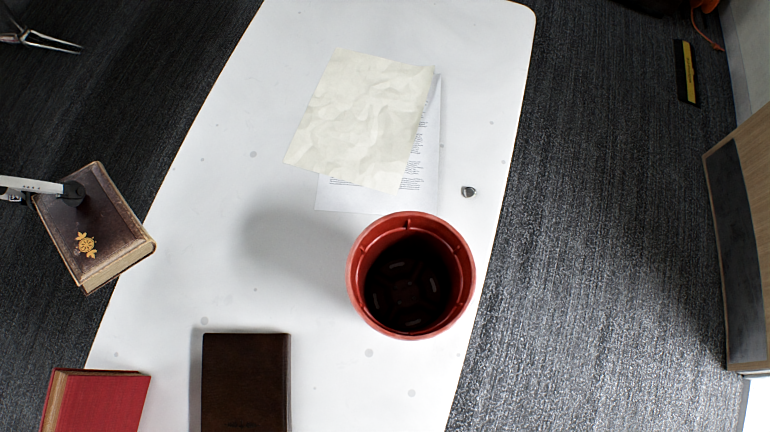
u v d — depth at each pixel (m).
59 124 1.662
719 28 1.846
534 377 1.296
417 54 0.831
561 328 1.348
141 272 0.683
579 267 1.419
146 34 1.824
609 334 1.336
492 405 1.270
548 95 1.666
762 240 1.167
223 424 0.577
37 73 1.779
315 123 0.777
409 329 0.645
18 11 1.971
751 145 1.243
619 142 1.591
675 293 1.376
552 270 1.418
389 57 0.829
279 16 0.875
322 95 0.798
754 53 1.545
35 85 1.751
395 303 0.657
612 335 1.334
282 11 0.880
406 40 0.845
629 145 1.586
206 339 0.621
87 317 1.369
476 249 0.692
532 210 1.494
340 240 0.700
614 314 1.359
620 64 1.731
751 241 1.222
